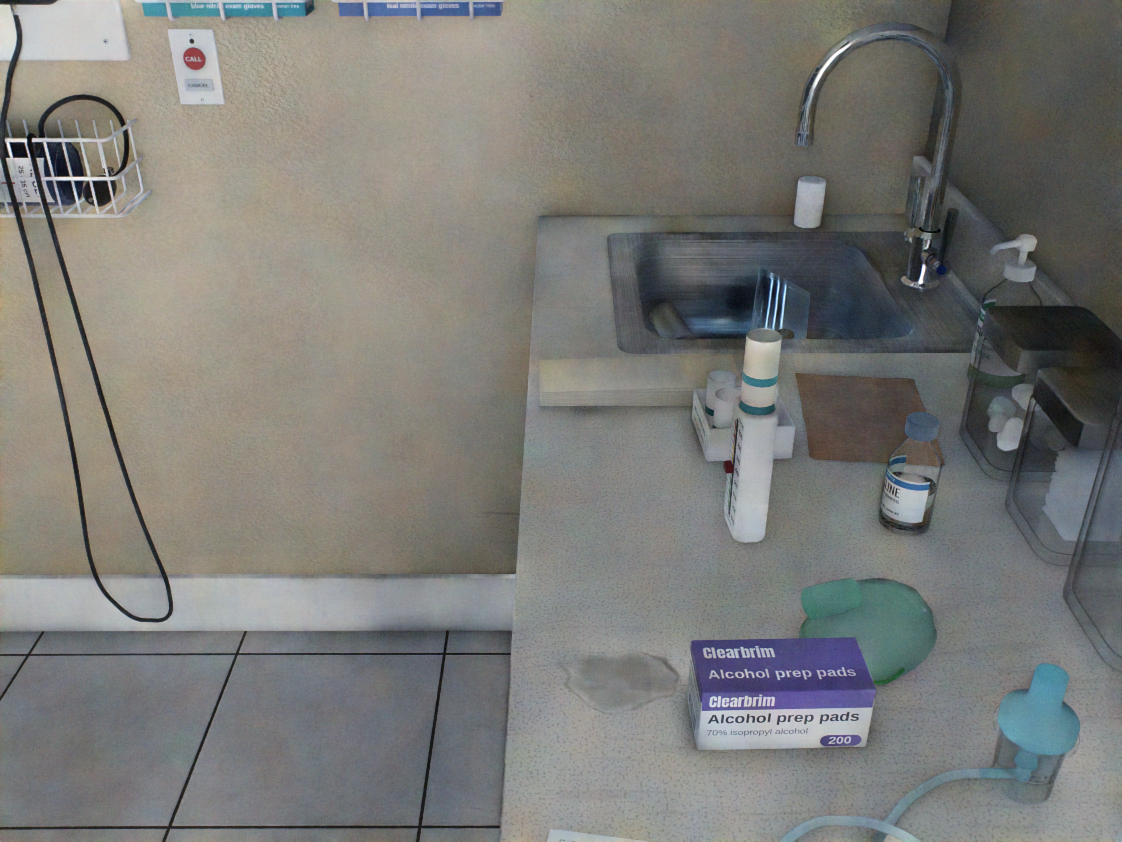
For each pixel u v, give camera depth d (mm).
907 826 728
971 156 1565
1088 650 878
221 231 1842
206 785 1913
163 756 1972
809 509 1055
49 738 2013
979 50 1537
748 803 745
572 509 1057
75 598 2229
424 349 1951
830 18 1662
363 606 2235
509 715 818
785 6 1653
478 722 2038
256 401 2008
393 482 2097
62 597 2228
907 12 1657
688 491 1084
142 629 2270
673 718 814
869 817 735
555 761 779
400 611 2241
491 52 1691
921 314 1451
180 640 2245
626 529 1027
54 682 2141
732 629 902
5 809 1872
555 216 1816
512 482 2094
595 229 1759
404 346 1949
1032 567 973
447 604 2231
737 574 966
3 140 1632
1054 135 1302
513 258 1862
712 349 1359
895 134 1750
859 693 760
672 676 854
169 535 2164
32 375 1985
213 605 2236
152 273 1882
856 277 1682
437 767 1943
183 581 2205
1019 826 728
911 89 1714
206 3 1585
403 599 2225
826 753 784
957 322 1428
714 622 910
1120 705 825
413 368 1971
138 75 1713
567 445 1164
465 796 1886
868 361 1335
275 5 1573
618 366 1278
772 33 1673
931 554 991
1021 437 1088
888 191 1798
